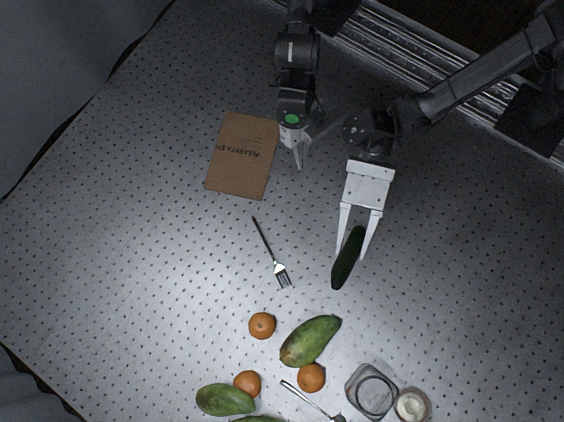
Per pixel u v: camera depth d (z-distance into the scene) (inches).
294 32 30.35
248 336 40.84
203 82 47.86
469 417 37.49
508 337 38.75
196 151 45.92
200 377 40.34
